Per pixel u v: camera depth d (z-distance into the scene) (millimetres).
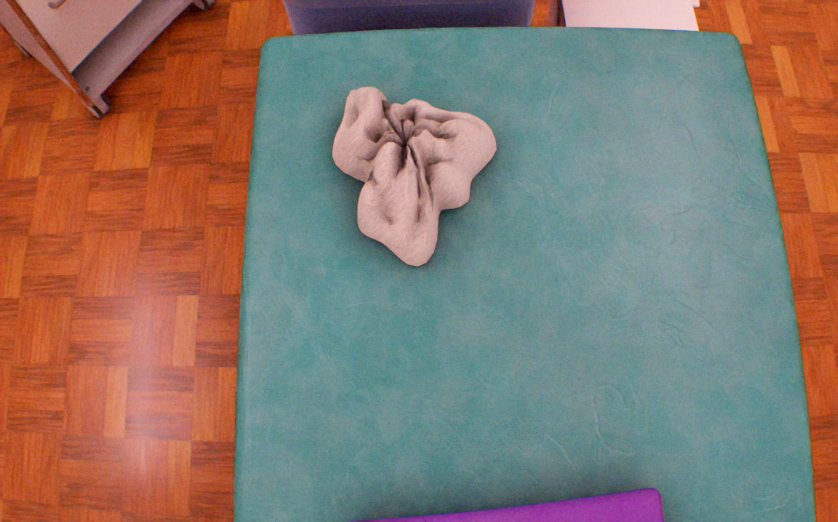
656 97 942
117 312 1530
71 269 1567
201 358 1491
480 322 855
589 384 826
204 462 1422
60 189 1634
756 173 903
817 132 1602
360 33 994
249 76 1704
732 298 850
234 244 1568
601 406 817
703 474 785
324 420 826
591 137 926
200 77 1711
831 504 1330
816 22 1707
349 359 848
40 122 1700
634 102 941
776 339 832
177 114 1681
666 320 845
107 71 1598
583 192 902
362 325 860
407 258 867
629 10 1217
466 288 869
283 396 838
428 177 850
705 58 962
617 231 884
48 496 1405
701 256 869
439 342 849
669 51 967
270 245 897
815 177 1564
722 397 812
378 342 852
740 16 1715
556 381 829
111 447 1437
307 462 812
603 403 818
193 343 1502
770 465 783
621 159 915
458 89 955
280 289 879
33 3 1267
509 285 868
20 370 1496
